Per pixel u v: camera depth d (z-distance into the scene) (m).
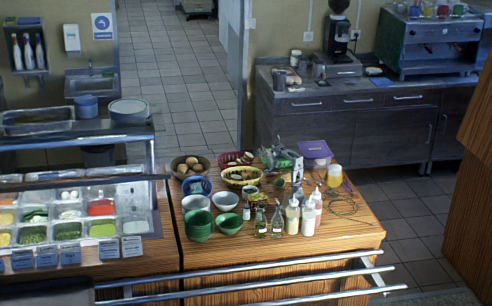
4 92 4.664
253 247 2.864
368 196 4.957
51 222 2.975
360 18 5.046
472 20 4.695
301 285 3.094
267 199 3.228
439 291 3.961
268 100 4.703
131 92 6.684
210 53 7.886
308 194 3.284
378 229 3.019
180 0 9.559
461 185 4.000
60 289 2.671
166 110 6.299
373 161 5.035
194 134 5.838
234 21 6.705
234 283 2.987
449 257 4.224
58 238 2.939
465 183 3.952
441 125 5.031
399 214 4.741
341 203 3.216
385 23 4.877
